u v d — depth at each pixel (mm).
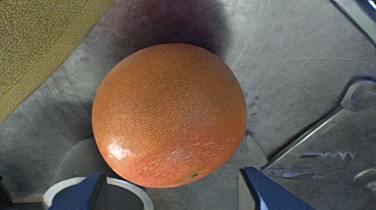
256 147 410
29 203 448
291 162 422
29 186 449
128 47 329
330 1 307
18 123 383
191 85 268
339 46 335
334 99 375
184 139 265
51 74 338
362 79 360
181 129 263
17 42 318
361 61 346
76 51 330
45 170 431
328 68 350
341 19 318
